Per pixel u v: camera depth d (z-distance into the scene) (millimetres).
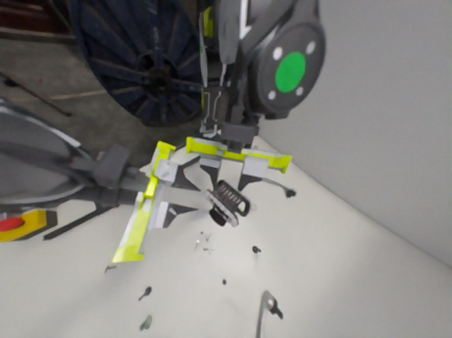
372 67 393
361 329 424
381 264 500
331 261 490
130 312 410
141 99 1534
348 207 594
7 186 93
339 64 428
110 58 1217
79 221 511
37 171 98
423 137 396
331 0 404
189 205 570
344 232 541
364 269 488
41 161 94
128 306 416
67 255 478
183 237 505
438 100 364
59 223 527
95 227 518
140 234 170
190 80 1530
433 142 393
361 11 379
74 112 1946
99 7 1041
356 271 483
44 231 513
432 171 418
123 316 407
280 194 612
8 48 2559
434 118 376
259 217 554
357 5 381
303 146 621
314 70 119
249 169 210
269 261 477
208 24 236
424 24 342
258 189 622
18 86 2118
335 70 437
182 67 1367
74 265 464
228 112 192
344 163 534
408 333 434
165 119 1791
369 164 486
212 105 477
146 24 1130
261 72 111
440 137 384
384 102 404
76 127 1800
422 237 511
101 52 1183
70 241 497
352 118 457
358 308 442
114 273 451
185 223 531
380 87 398
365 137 458
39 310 424
